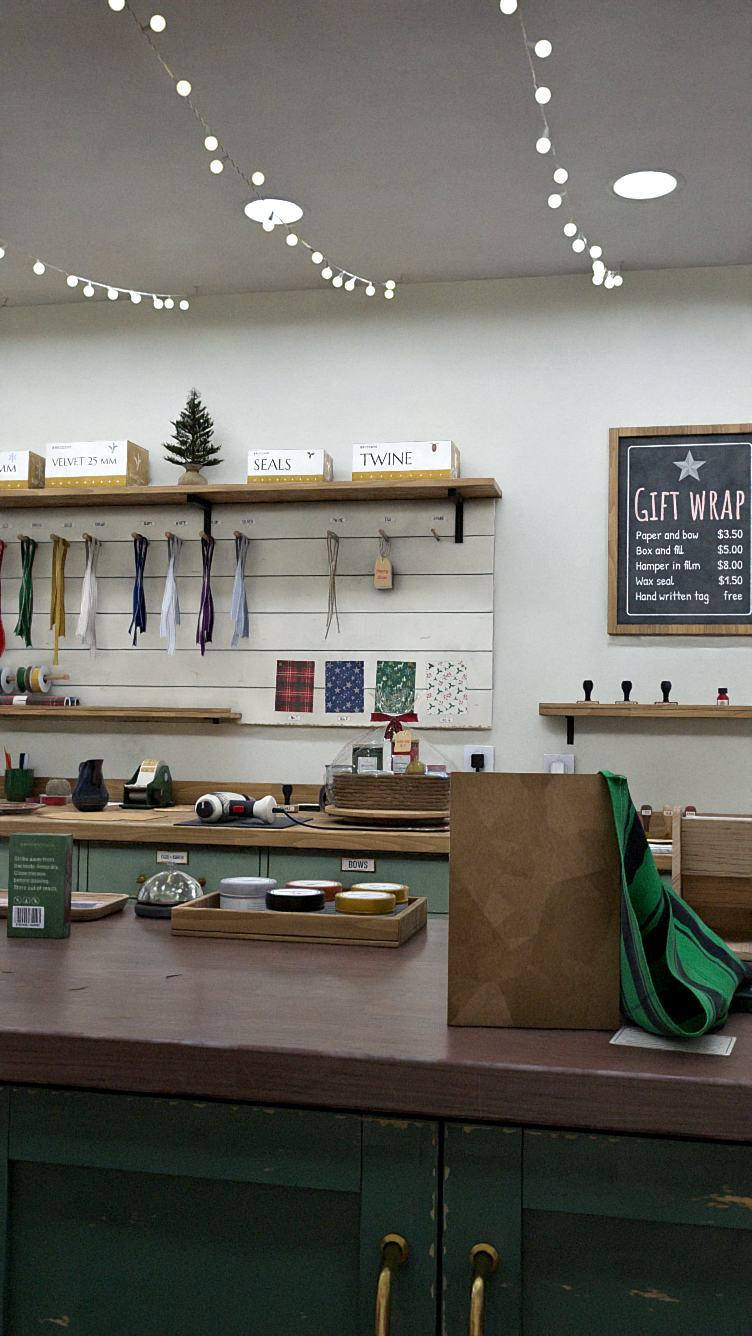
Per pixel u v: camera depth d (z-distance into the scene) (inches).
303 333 147.93
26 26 92.65
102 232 131.69
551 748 139.71
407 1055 34.64
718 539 136.55
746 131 107.12
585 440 140.51
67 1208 36.94
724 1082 32.76
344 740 144.63
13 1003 40.14
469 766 140.09
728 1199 32.86
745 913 52.95
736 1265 33.03
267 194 121.52
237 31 92.86
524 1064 33.94
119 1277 36.51
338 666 144.30
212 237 132.56
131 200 123.44
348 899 52.36
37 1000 40.62
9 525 153.69
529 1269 34.12
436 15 90.34
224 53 95.96
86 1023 37.66
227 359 149.74
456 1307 34.17
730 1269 33.06
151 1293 36.29
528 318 142.48
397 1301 34.51
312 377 147.45
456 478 135.40
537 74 98.30
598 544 139.68
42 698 147.81
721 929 53.34
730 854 50.15
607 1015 37.82
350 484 137.74
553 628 140.28
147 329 152.04
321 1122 35.18
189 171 116.70
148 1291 36.31
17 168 116.66
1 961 47.00
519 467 141.91
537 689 140.33
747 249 133.47
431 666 141.98
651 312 139.66
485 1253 33.85
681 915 41.58
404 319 145.47
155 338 151.77
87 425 153.08
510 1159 34.05
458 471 141.01
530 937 38.01
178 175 117.60
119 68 98.42
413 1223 34.51
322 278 144.28
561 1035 37.15
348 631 144.28
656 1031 36.60
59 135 109.91
